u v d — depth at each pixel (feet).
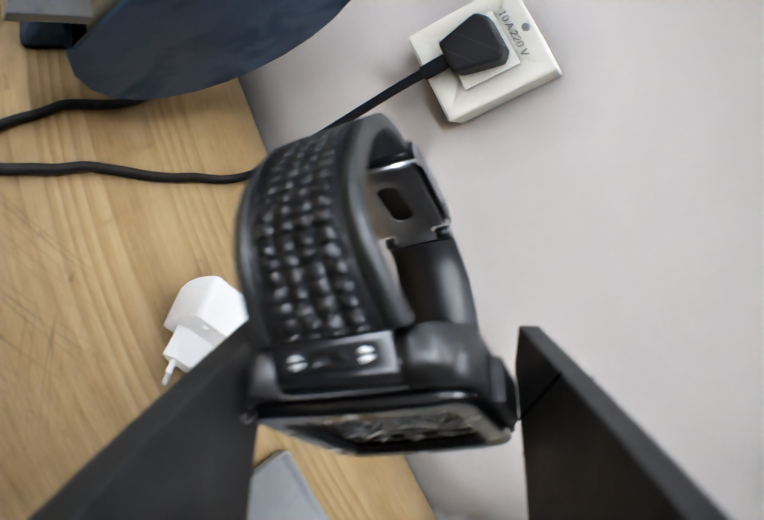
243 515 0.245
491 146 1.129
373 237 0.216
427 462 1.406
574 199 1.067
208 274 1.057
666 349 1.025
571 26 0.976
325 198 0.219
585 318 1.109
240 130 1.330
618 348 1.083
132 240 0.902
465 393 0.216
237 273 0.235
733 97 0.835
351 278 0.219
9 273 0.627
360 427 0.302
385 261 0.221
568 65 1.003
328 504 1.076
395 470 1.353
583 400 0.197
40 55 0.777
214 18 0.727
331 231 0.216
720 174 0.891
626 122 0.973
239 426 0.255
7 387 0.555
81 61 0.617
